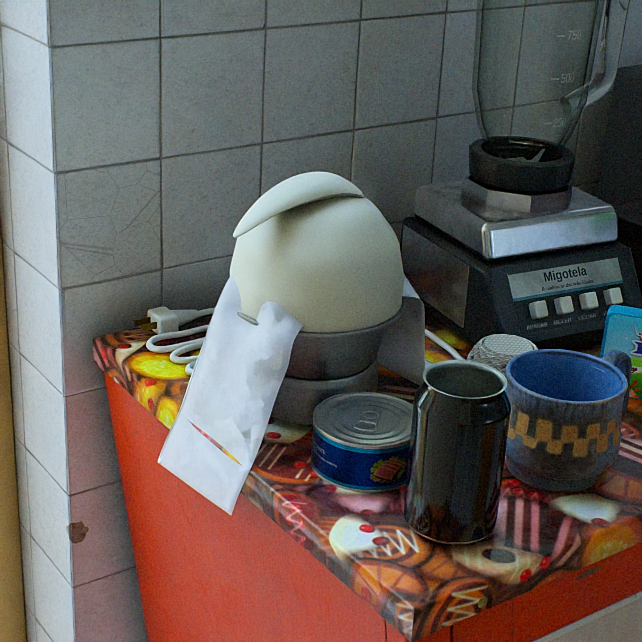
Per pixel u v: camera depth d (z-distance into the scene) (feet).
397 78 4.145
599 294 3.771
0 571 4.497
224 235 3.972
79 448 3.949
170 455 3.325
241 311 3.190
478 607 2.736
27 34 3.511
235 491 3.103
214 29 3.674
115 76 3.544
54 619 4.371
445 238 3.842
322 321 3.091
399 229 4.403
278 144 3.964
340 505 2.963
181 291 3.954
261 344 3.109
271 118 3.910
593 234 3.807
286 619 3.235
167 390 3.456
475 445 2.694
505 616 2.903
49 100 3.470
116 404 3.807
